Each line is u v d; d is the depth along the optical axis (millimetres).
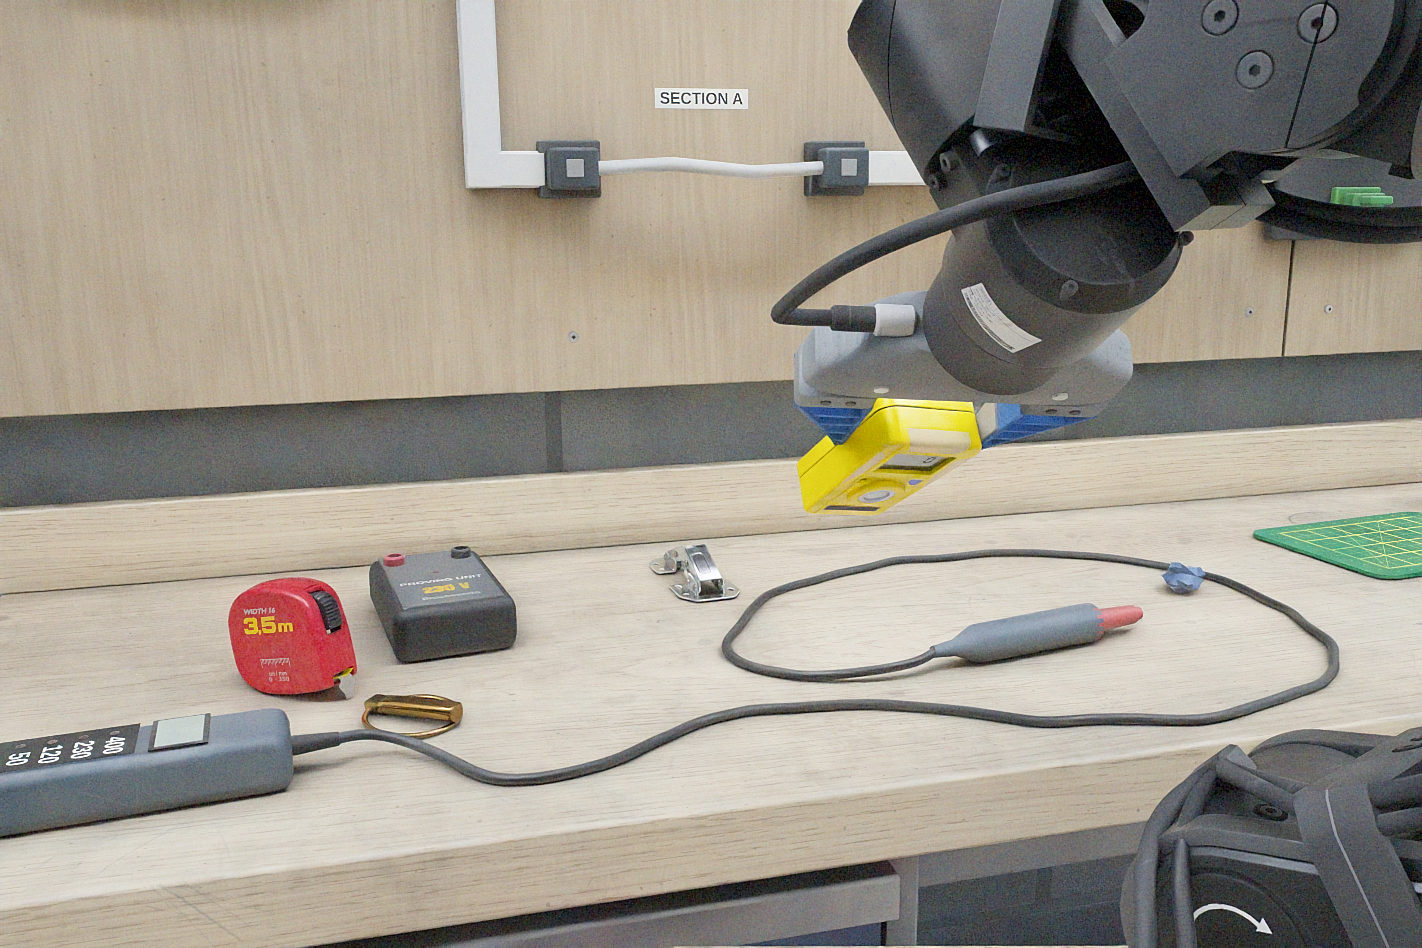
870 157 905
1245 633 755
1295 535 957
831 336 434
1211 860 310
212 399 841
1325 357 1111
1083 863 1165
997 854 648
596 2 849
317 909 507
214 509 878
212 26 793
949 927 1142
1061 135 334
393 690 680
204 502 875
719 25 874
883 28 350
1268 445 1093
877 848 570
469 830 527
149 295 818
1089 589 843
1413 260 1064
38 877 494
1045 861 657
